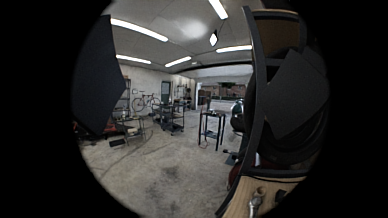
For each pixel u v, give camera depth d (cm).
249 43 158.7
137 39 139.2
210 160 133.9
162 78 473.6
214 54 252.6
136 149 129.9
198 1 67.4
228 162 124.0
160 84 466.5
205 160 134.0
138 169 82.0
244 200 11.8
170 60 308.0
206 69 375.4
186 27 129.1
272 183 14.2
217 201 49.8
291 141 28.2
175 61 319.2
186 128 293.9
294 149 22.8
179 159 131.8
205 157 143.2
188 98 644.9
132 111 333.3
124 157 93.7
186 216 28.5
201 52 244.2
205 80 583.8
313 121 19.5
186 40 177.5
